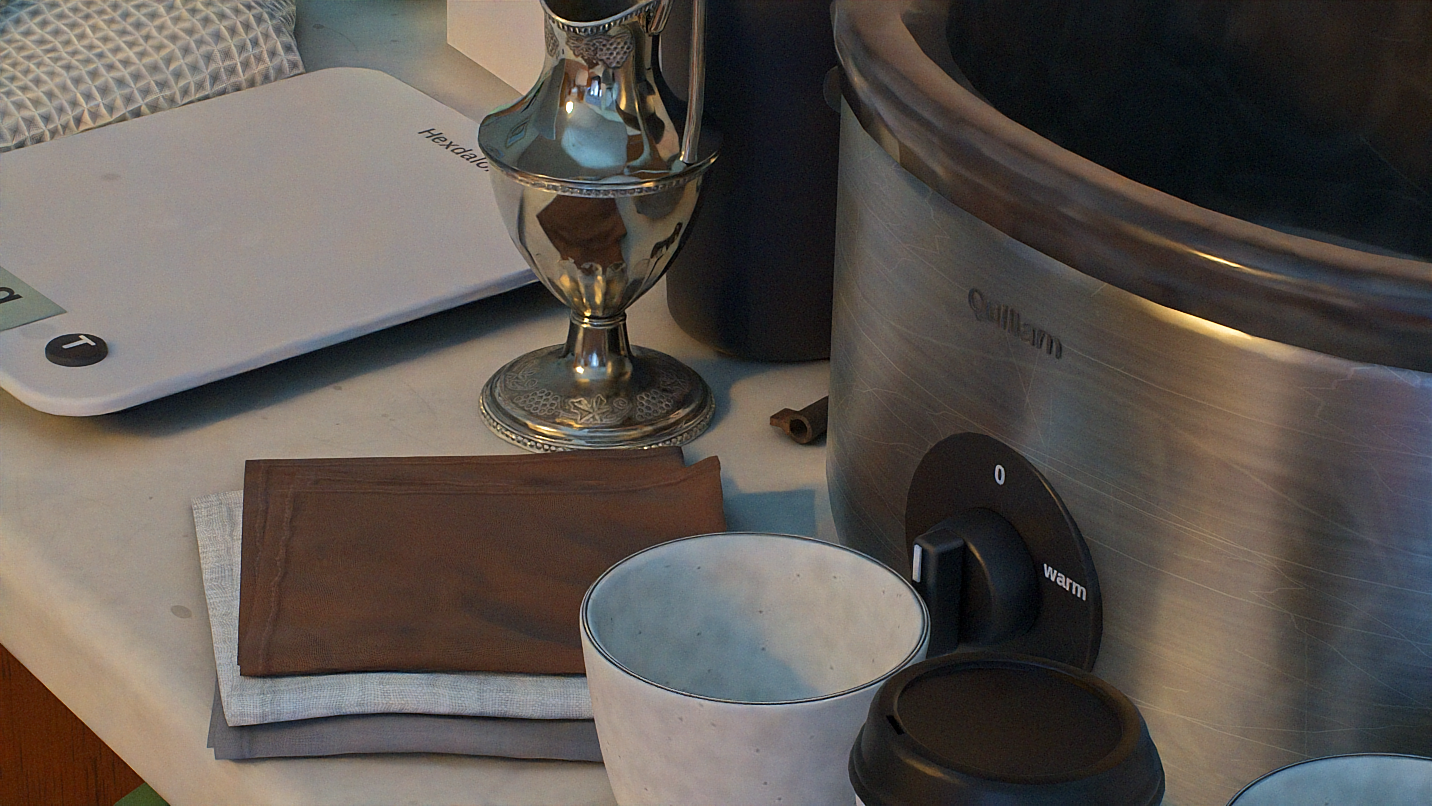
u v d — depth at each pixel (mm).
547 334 1284
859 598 1028
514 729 1064
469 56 1479
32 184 1330
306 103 1394
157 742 1100
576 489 1175
